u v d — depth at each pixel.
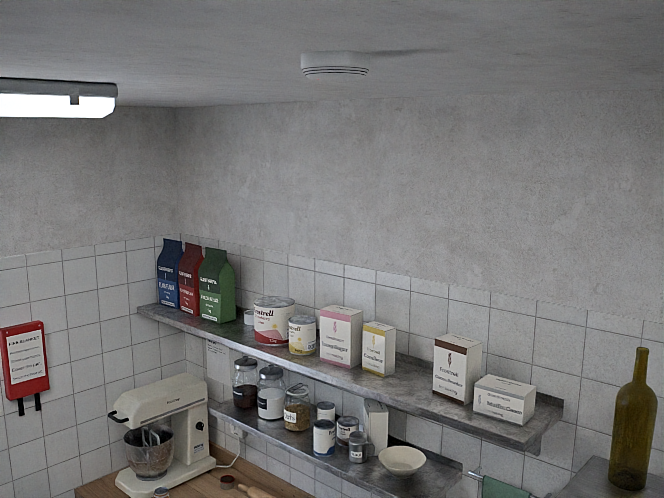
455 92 1.775
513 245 1.824
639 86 1.446
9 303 2.405
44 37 0.770
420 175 2.011
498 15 0.627
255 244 2.612
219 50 0.911
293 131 2.371
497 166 1.824
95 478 2.793
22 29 0.708
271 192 2.501
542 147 1.723
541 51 0.888
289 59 1.022
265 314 2.293
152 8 0.601
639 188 1.564
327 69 0.920
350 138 2.186
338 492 2.472
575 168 1.669
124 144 2.701
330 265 2.328
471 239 1.917
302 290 2.449
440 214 1.980
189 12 0.623
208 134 2.726
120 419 2.565
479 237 1.897
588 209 1.660
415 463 2.055
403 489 1.945
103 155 2.633
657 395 1.595
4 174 2.334
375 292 2.199
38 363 2.480
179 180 2.922
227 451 2.936
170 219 2.933
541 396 1.817
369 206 2.171
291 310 2.326
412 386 1.941
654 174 1.535
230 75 1.302
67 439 2.665
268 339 2.308
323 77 0.940
